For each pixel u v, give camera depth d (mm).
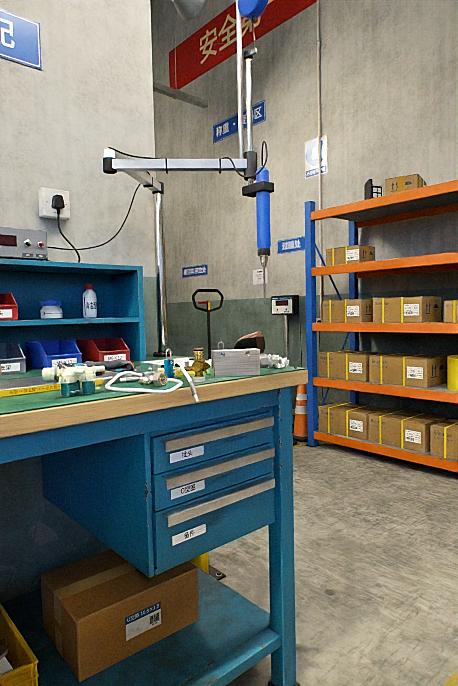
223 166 1268
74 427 849
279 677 1252
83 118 1556
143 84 1700
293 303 4242
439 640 1435
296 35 4232
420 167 3445
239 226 4925
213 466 1045
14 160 1419
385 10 3584
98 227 1601
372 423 3166
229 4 4860
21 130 1429
